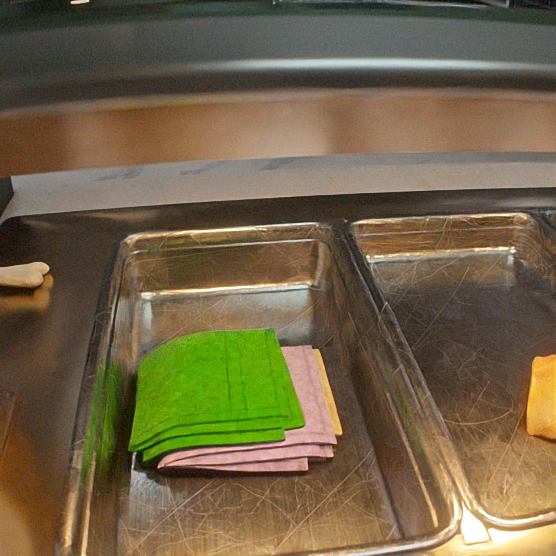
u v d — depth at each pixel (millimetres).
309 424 607
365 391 653
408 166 1037
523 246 884
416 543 412
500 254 889
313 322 804
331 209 879
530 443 571
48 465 473
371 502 558
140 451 590
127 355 721
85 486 471
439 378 657
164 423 590
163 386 637
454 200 912
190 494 565
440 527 425
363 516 544
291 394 638
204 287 858
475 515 433
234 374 647
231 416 594
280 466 584
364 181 977
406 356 594
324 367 727
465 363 678
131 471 587
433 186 965
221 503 557
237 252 840
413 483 506
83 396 542
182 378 640
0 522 422
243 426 588
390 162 3431
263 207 883
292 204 892
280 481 580
